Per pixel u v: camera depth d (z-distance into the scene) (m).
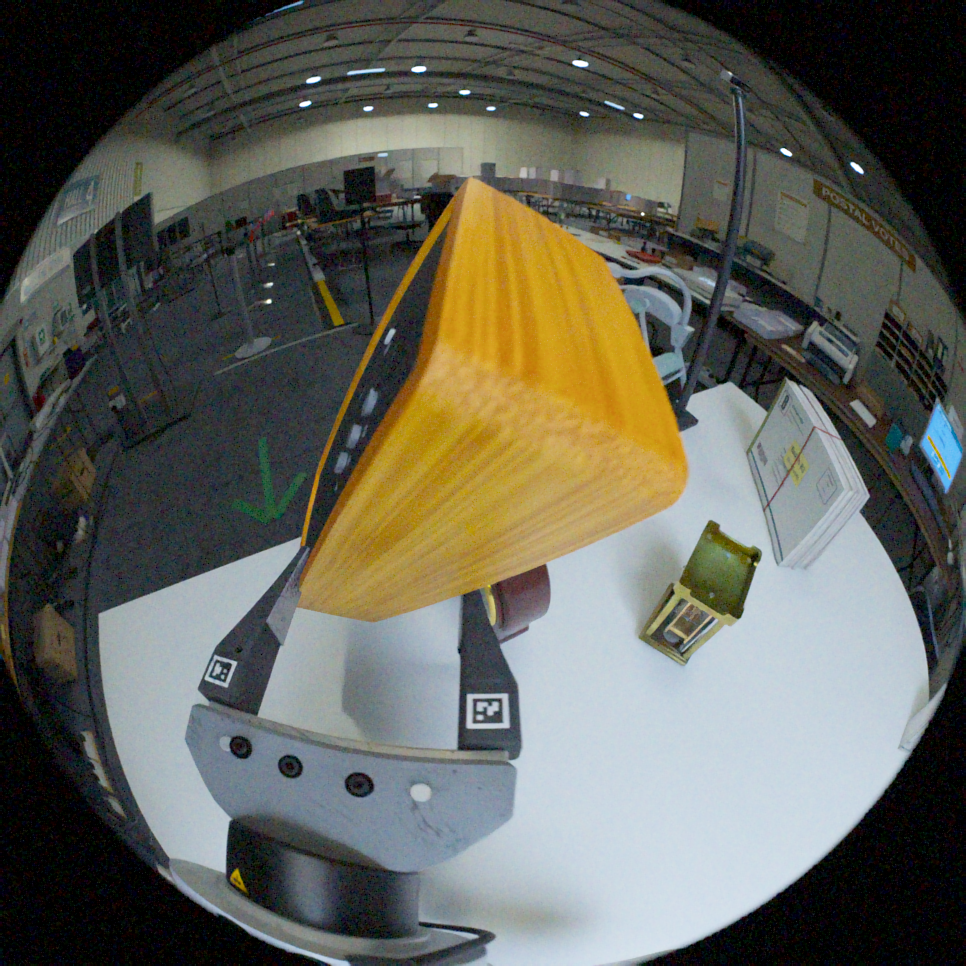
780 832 0.107
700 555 0.279
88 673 0.670
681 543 0.413
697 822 0.177
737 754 0.224
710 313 0.430
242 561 0.380
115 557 1.165
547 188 6.713
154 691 0.238
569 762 0.251
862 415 0.837
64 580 0.947
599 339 0.070
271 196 8.299
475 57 7.640
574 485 0.063
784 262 2.363
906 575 1.027
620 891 0.130
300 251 5.443
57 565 0.884
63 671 0.506
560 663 0.321
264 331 2.772
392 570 0.111
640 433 0.061
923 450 0.615
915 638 0.195
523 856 0.182
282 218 9.144
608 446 0.057
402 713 0.284
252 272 3.002
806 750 0.189
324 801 0.061
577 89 11.612
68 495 1.227
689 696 0.284
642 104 11.359
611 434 0.057
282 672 0.297
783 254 2.317
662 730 0.263
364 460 0.065
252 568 0.375
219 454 1.687
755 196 2.176
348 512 0.075
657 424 0.067
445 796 0.067
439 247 0.094
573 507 0.070
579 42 4.503
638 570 0.390
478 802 0.066
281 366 2.293
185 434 1.812
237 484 1.545
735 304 1.390
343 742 0.087
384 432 0.055
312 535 0.176
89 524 1.241
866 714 0.170
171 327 3.407
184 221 3.812
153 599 0.322
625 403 0.063
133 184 3.310
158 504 1.428
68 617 0.809
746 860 0.098
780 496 0.402
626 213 4.553
